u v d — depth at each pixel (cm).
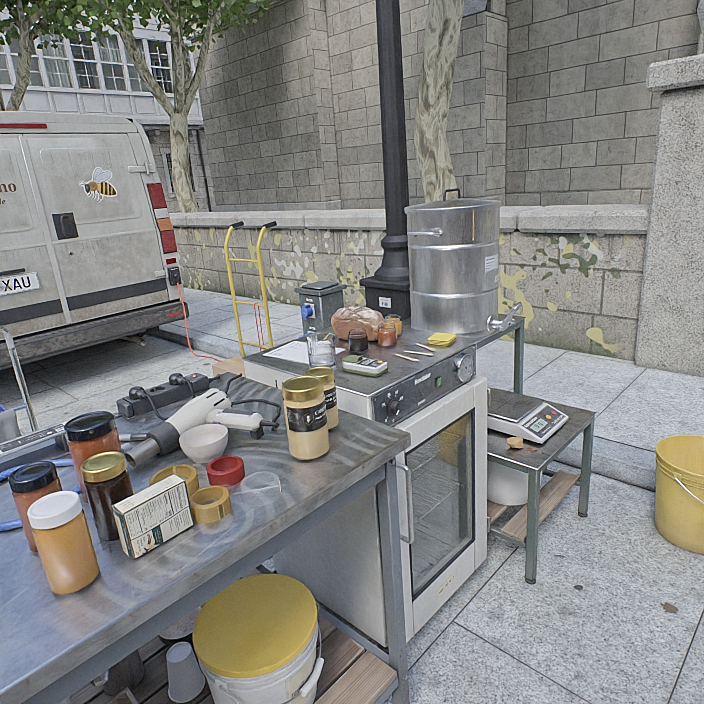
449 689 148.4
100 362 462.9
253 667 110.5
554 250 360.6
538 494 172.8
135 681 133.8
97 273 399.7
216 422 116.5
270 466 105.8
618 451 241.6
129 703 113.2
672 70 277.2
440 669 154.5
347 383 136.8
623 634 161.1
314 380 106.4
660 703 140.2
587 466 207.3
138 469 108.6
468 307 186.5
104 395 386.2
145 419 132.2
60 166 369.7
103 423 93.9
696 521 186.6
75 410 363.2
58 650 66.7
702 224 291.9
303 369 149.3
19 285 362.5
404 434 114.3
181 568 79.3
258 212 616.8
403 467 132.2
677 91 283.4
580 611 170.5
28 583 78.8
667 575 182.1
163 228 430.4
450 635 165.5
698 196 289.6
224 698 115.3
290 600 127.3
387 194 248.2
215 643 117.0
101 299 404.3
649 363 331.0
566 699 143.1
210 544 84.1
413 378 141.1
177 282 441.8
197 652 115.1
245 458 109.6
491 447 182.8
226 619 123.3
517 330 211.8
